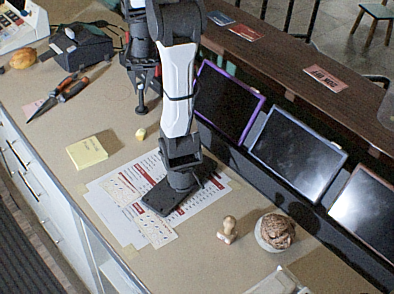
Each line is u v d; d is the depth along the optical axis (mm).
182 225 822
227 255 779
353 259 763
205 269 754
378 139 812
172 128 772
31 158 1143
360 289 738
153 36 668
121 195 864
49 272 1653
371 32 3229
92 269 1270
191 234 808
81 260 1310
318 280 750
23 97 1079
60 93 1066
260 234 756
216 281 737
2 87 1106
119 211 834
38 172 1154
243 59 988
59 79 1149
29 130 986
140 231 803
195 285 728
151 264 752
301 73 965
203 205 863
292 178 840
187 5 654
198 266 757
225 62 1171
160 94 1116
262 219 771
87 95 1103
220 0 1232
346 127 836
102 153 933
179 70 704
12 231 1779
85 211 826
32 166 1196
